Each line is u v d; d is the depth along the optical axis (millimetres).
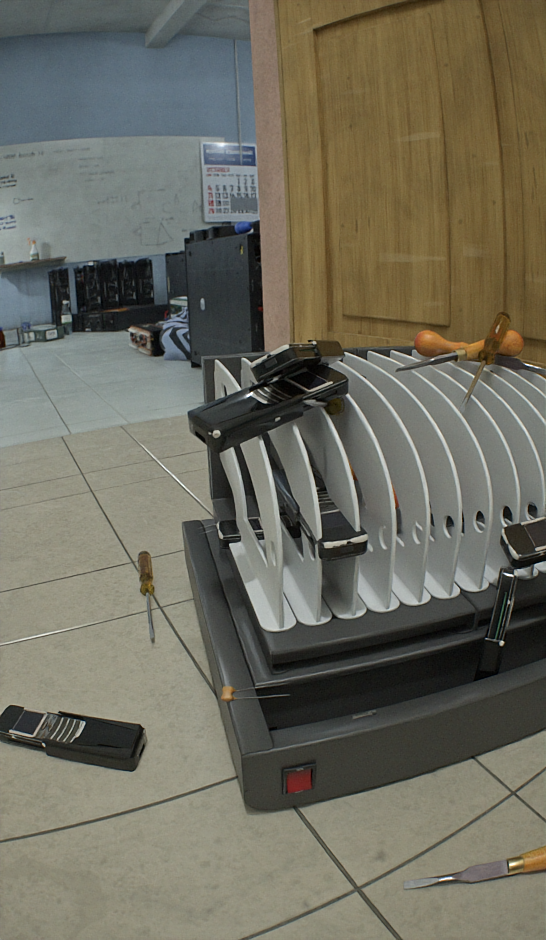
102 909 297
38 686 528
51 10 3453
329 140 1052
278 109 1189
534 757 401
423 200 931
